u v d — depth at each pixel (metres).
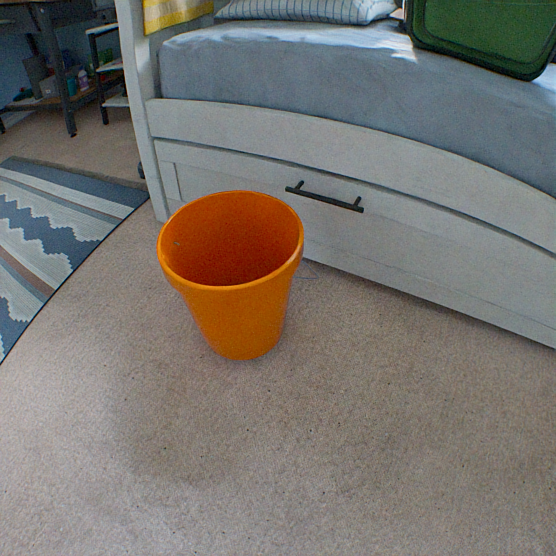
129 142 1.528
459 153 0.589
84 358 0.768
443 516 0.509
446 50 0.552
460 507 0.515
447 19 0.481
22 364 0.740
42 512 0.495
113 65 1.435
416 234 0.724
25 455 0.572
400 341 0.795
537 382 0.680
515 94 0.456
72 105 1.577
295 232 0.666
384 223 0.746
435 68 0.503
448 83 0.501
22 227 1.134
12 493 0.513
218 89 0.729
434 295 0.800
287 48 0.598
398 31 0.755
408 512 0.529
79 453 0.603
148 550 0.475
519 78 0.521
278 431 0.665
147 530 0.505
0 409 0.640
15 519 0.484
